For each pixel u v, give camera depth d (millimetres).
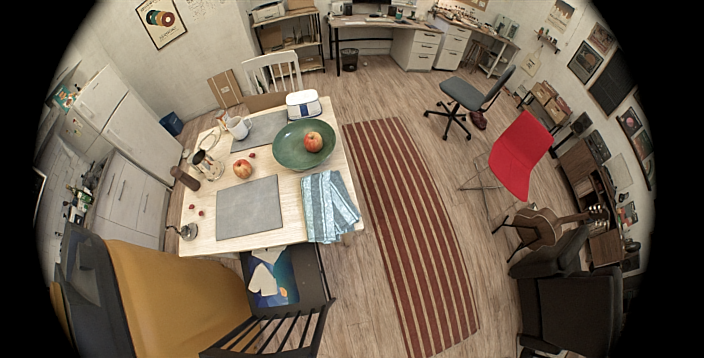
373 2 1467
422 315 1032
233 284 1003
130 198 869
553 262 609
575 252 528
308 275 778
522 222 1000
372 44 2254
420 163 1532
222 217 595
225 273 1039
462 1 1396
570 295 380
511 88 2181
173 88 1429
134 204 911
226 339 422
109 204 623
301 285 758
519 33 1381
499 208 1335
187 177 578
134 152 912
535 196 1364
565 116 1135
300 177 661
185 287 580
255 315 685
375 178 1478
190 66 1314
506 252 1163
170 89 1415
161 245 1206
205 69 1449
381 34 2095
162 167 1310
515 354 724
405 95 1944
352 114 1797
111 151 648
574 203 1277
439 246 1234
